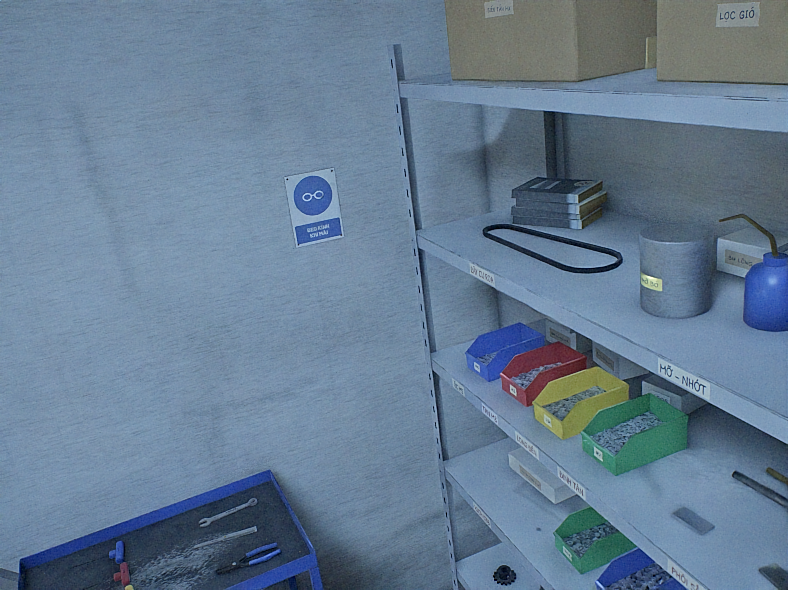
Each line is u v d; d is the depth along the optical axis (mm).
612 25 1106
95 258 1858
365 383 2287
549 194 1605
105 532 2021
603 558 1538
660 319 1100
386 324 2256
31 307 1830
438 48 2062
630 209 1655
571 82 1117
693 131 1421
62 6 1671
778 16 783
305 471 2292
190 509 2114
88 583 1868
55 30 1679
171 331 1992
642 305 1137
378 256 2177
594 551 1521
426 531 2566
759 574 1037
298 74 1928
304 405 2222
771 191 1287
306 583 2420
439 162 2168
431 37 2044
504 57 1258
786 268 996
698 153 1423
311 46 1921
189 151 1874
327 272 2126
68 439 1965
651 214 1593
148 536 2020
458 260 1533
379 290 2212
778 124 730
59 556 1983
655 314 1111
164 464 2097
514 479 1868
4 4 1626
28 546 2006
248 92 1891
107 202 1831
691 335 1037
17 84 1680
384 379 2312
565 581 1516
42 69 1691
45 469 1963
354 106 2014
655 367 1010
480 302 2374
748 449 1315
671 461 1311
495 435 2563
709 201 1428
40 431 1929
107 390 1968
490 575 2045
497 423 1556
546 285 1294
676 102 850
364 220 2125
